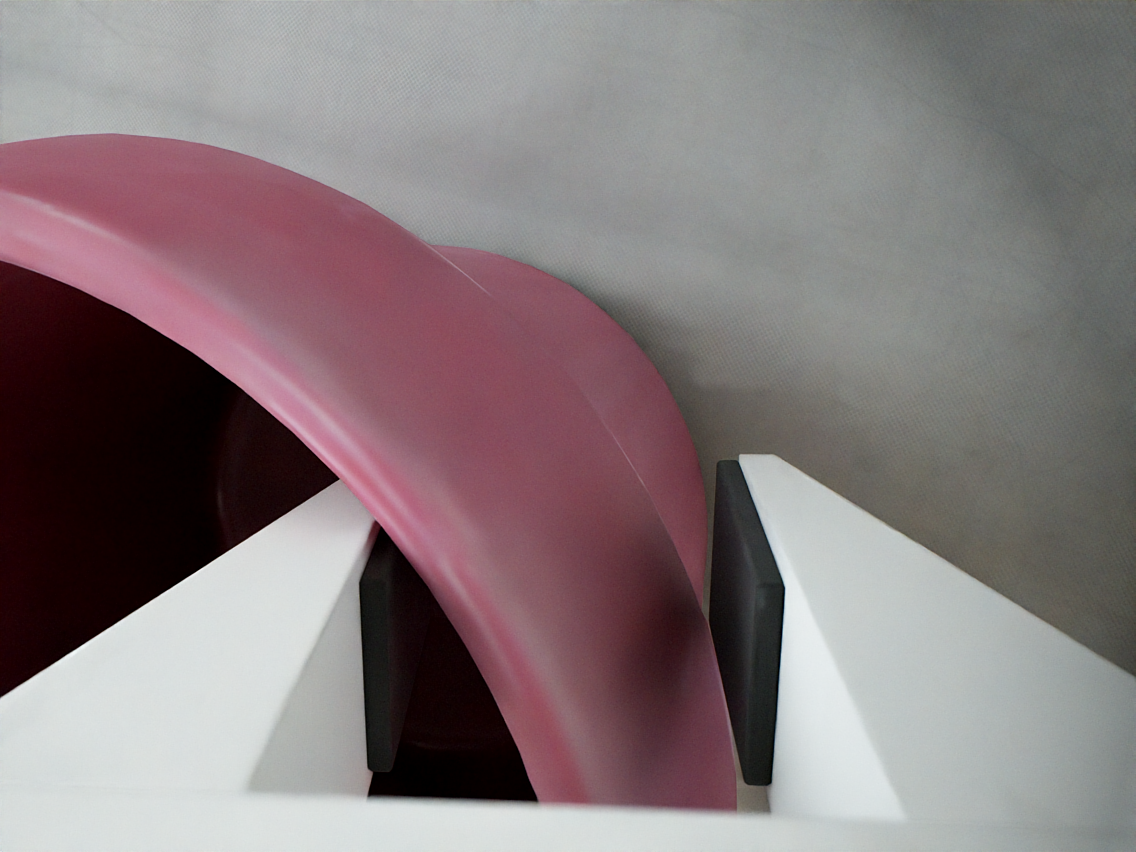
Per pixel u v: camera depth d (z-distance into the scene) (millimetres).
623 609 120
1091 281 190
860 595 92
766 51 200
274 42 237
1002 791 66
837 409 212
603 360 191
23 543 228
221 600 97
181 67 247
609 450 130
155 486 248
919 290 201
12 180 121
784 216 207
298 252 121
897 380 206
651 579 126
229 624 93
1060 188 188
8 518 224
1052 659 80
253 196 128
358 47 230
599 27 210
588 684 111
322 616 93
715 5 201
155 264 111
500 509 111
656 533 131
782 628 101
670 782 120
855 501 215
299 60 236
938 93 191
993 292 196
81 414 223
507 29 217
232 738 76
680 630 128
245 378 110
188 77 247
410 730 256
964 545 209
